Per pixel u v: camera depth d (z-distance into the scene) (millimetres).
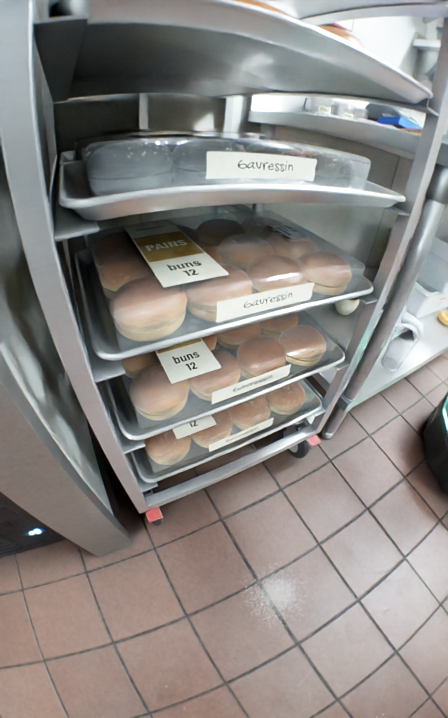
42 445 293
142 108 602
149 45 181
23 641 423
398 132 403
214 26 142
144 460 588
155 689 411
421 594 587
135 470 571
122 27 127
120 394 501
